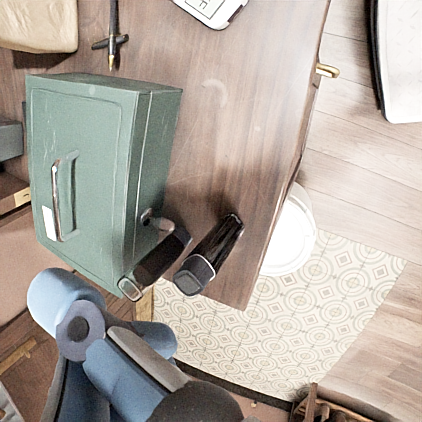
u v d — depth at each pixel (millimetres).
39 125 281
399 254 1009
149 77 299
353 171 976
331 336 1311
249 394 1720
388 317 1136
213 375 1840
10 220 439
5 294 613
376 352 1240
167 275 412
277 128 270
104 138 249
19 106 409
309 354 1419
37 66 357
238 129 287
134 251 330
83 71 329
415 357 1158
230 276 367
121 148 246
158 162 306
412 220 936
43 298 55
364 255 1081
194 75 279
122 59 301
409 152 851
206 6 223
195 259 247
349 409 1496
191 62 274
